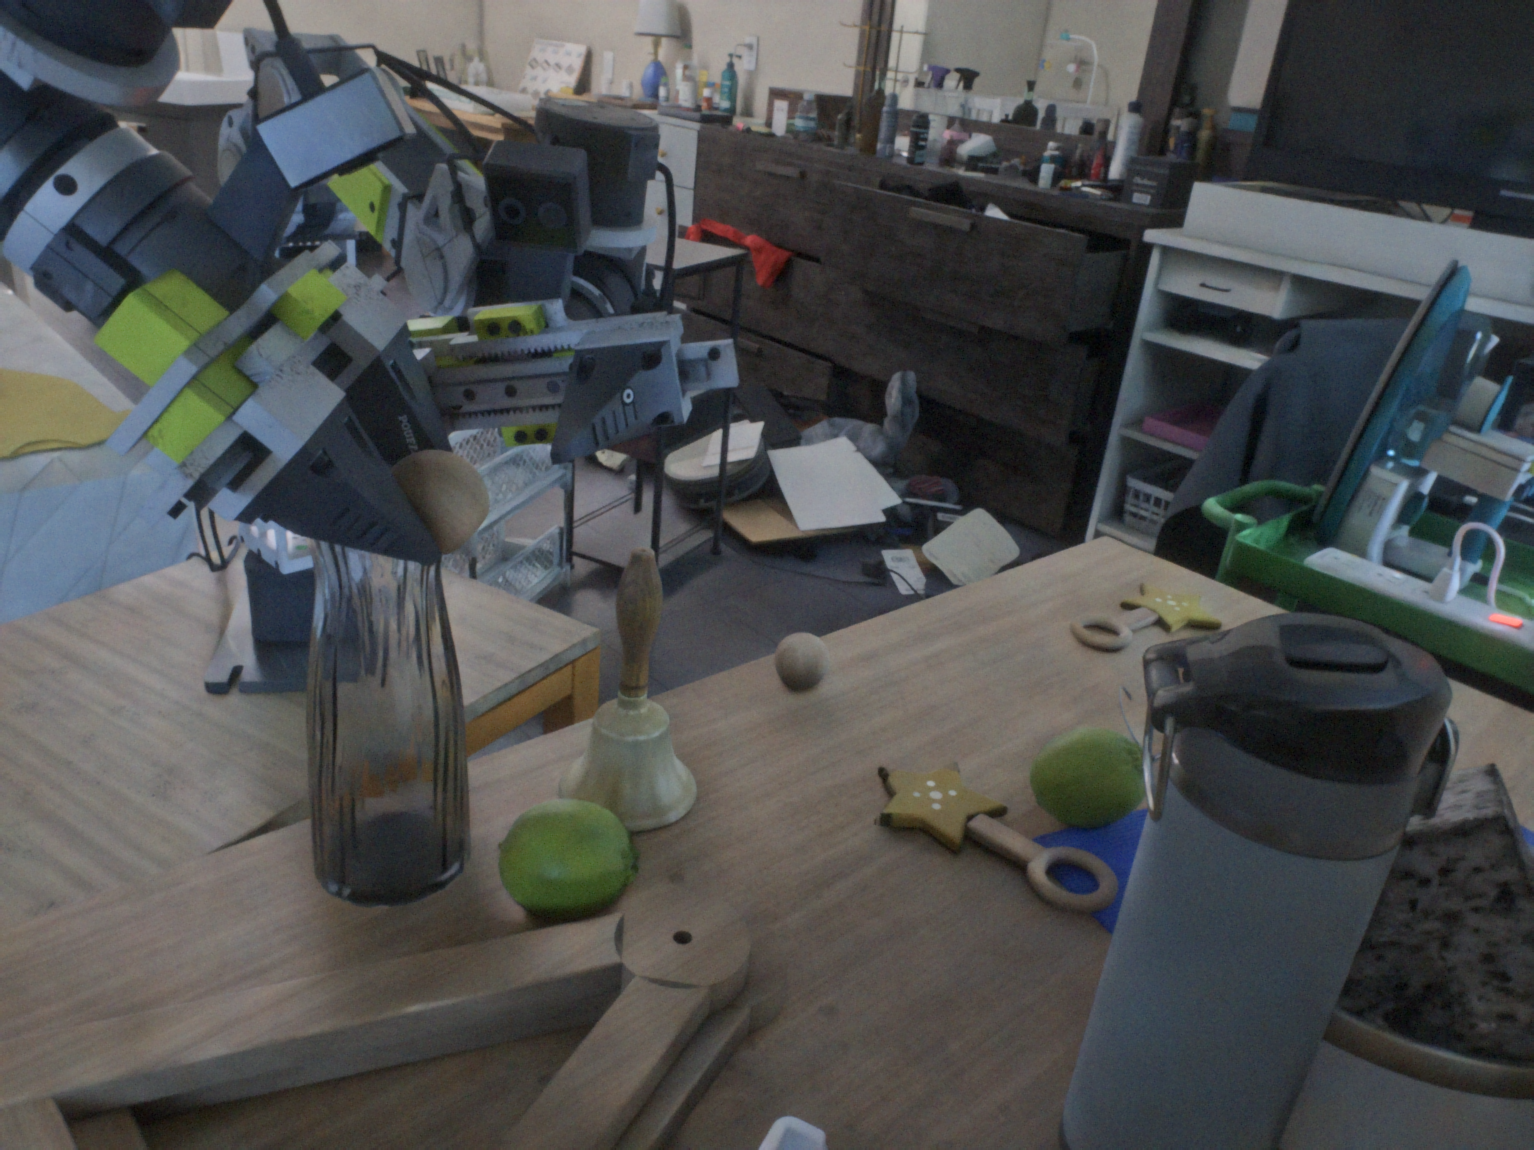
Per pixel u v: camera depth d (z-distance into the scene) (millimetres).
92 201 351
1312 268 2410
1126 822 711
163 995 525
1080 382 2841
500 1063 509
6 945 542
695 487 2950
